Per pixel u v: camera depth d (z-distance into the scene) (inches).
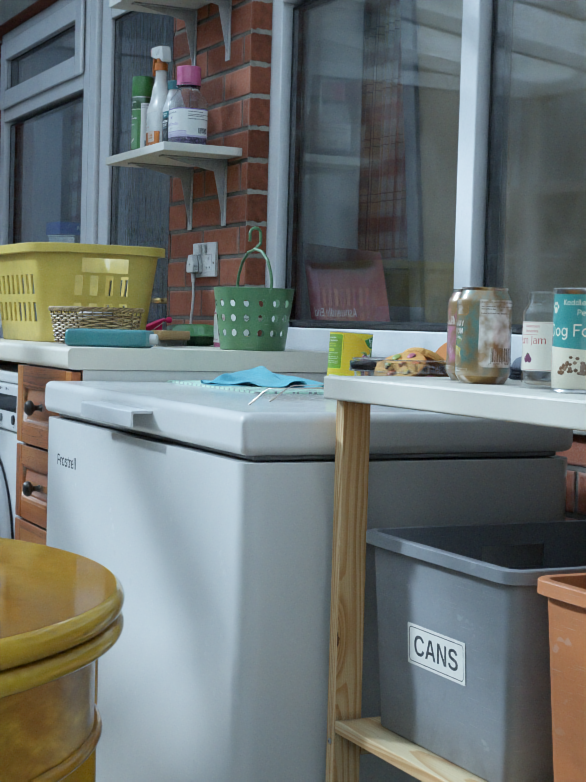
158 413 84.54
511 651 63.32
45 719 41.23
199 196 146.92
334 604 74.85
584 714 58.79
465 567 65.27
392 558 72.03
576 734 59.33
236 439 74.49
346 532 74.51
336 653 74.66
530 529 78.25
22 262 131.79
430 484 78.69
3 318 140.54
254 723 74.92
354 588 74.88
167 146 134.12
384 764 78.37
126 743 89.60
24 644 38.71
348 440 74.27
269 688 75.14
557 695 60.39
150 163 145.92
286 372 114.60
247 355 112.93
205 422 78.19
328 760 75.35
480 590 65.01
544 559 78.65
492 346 68.15
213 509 77.54
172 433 82.62
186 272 149.90
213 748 77.35
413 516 78.34
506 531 77.58
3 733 39.42
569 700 59.66
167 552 83.55
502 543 77.47
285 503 74.98
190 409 80.32
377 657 77.83
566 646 59.69
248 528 74.48
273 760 75.46
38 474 115.90
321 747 76.65
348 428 74.24
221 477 76.60
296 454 75.38
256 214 136.84
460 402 62.80
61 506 101.94
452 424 79.10
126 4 146.17
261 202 137.00
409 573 70.59
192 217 148.51
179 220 151.70
